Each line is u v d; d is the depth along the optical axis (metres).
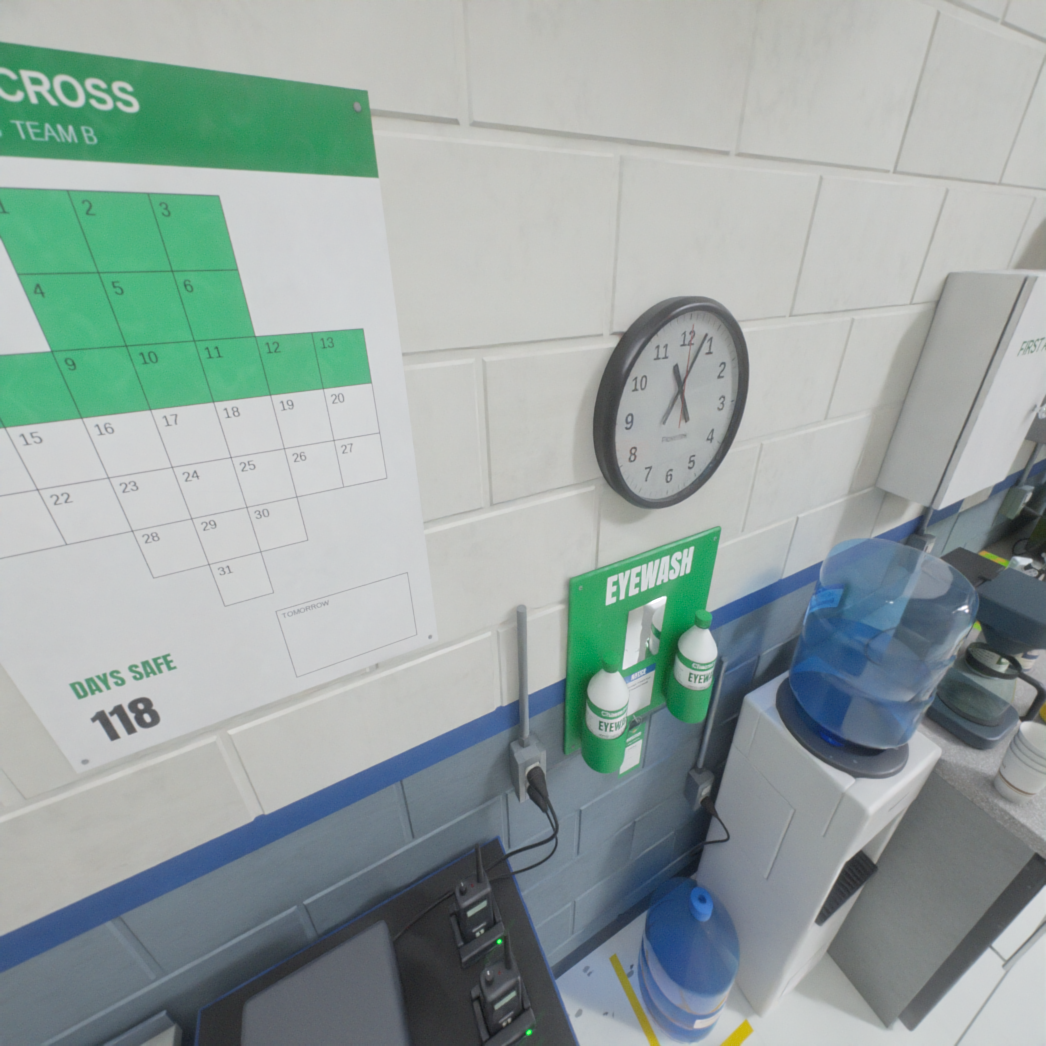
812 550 1.196
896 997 1.356
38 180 0.353
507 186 0.514
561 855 1.189
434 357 0.552
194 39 0.364
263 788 0.670
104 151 0.363
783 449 0.960
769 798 1.185
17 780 0.511
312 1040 0.593
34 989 0.620
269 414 0.487
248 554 0.531
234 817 0.666
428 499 0.617
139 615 0.502
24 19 0.324
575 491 0.738
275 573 0.555
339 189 0.442
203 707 0.577
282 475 0.516
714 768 1.457
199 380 0.447
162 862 0.638
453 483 0.625
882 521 1.332
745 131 0.629
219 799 0.642
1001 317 0.936
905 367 1.064
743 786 1.264
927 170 0.837
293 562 0.560
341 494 0.556
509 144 0.501
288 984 0.639
